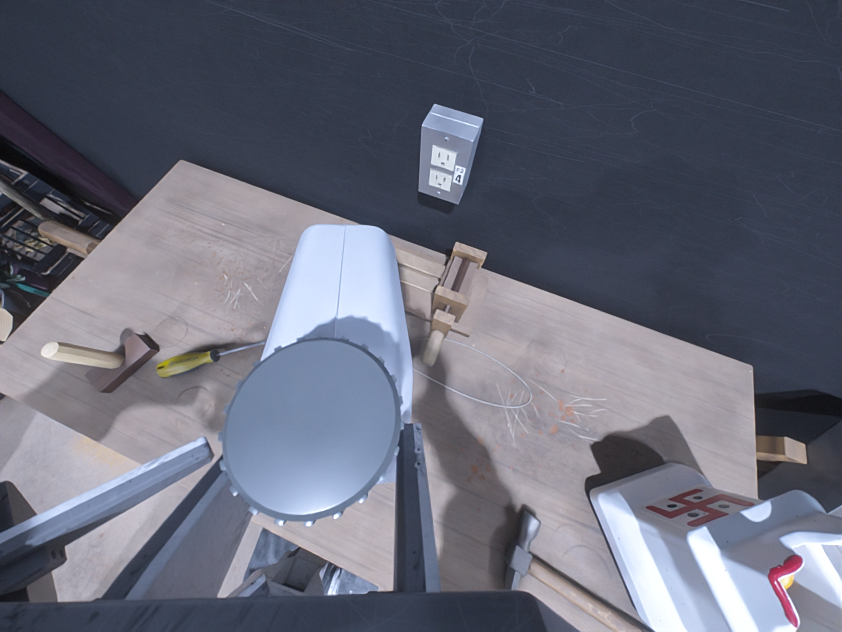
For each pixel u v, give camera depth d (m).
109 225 1.363
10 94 0.825
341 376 0.067
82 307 0.578
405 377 0.109
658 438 0.520
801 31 0.219
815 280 0.390
